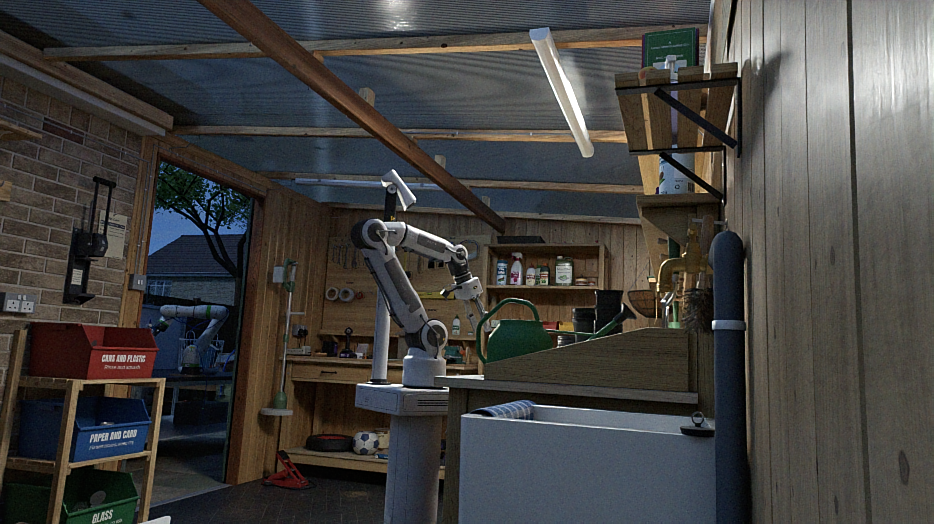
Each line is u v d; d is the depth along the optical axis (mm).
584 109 2925
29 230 3179
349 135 3607
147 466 3381
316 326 5654
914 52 266
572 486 935
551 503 941
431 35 2396
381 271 2051
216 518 3741
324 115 3464
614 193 4327
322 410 5583
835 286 388
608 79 2584
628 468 914
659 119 1153
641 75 1807
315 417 5529
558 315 5104
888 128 297
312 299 5592
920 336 257
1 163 3054
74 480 3394
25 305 3113
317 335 5672
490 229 5394
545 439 956
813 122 454
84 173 3464
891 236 291
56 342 3113
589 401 1458
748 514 831
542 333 1549
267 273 4979
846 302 363
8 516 3034
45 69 3033
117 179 3669
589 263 5089
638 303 4310
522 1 2087
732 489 829
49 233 3282
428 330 2092
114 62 3093
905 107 275
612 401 1443
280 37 2320
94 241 3368
